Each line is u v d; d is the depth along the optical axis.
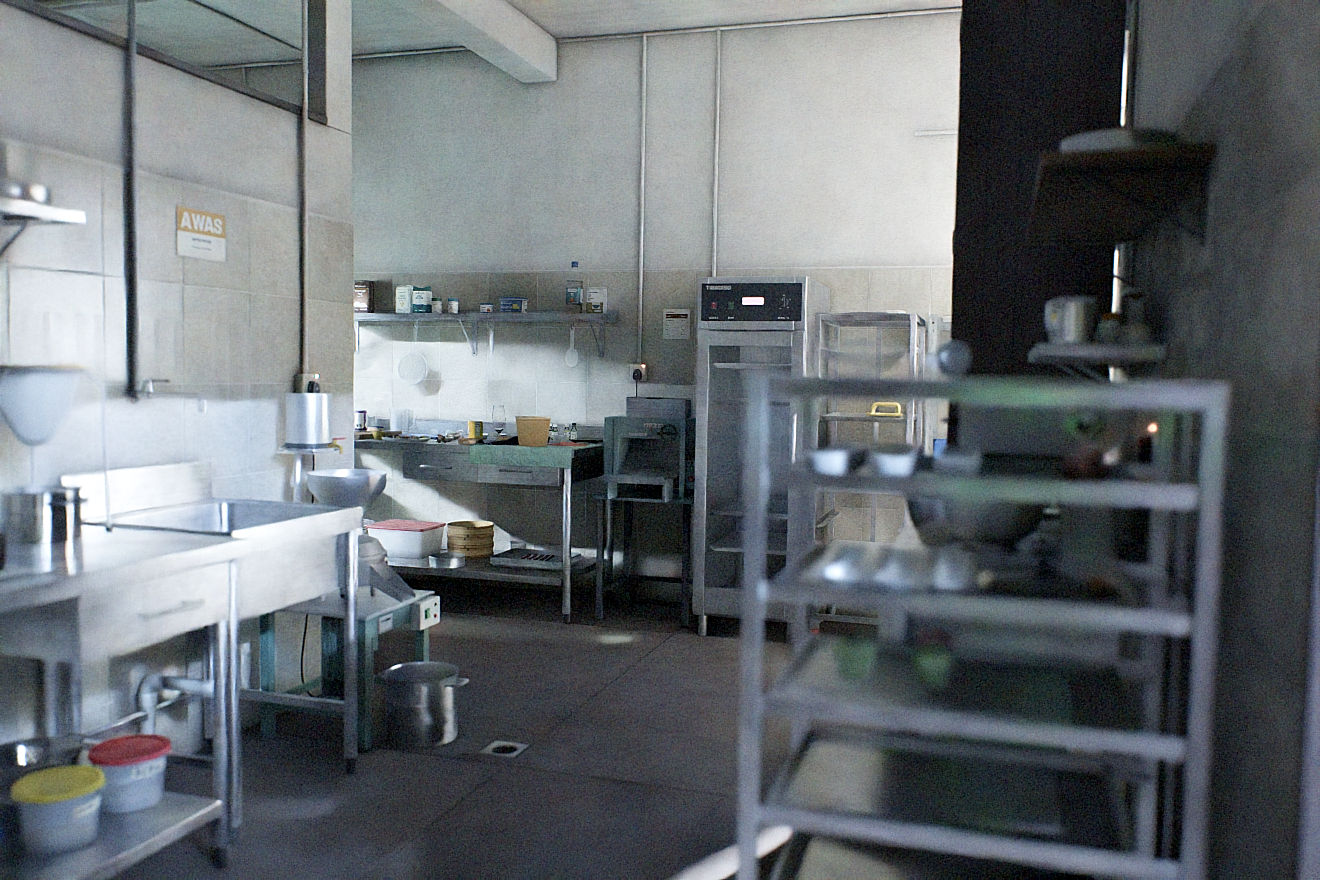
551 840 2.772
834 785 1.672
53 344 2.792
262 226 3.563
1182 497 1.386
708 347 4.840
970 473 1.519
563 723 3.695
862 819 1.534
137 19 5.523
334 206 3.950
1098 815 1.620
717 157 5.485
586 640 4.843
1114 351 2.275
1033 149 3.242
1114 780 1.708
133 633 2.250
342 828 2.820
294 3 5.234
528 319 5.847
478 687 4.096
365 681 3.360
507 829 2.833
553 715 3.779
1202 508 1.358
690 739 3.558
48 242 2.766
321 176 3.869
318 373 3.885
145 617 2.230
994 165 3.278
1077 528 1.977
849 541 5.294
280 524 2.817
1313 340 1.203
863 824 1.533
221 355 3.396
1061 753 1.827
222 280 3.389
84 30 2.845
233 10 5.354
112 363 2.980
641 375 5.642
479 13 4.876
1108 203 2.278
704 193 5.538
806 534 1.940
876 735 1.905
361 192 6.131
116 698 3.037
